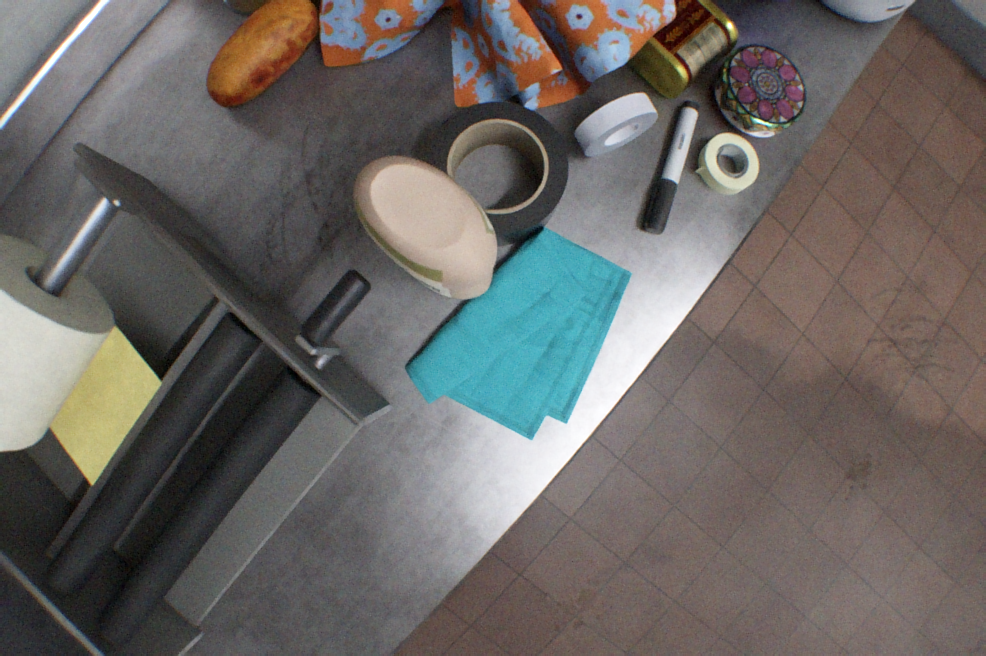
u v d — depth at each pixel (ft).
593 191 1.547
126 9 1.457
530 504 1.518
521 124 1.395
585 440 1.524
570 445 1.522
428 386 1.488
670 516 4.427
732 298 4.494
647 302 1.536
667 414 4.459
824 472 4.436
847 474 4.433
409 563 1.509
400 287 1.538
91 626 1.159
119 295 1.472
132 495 1.166
